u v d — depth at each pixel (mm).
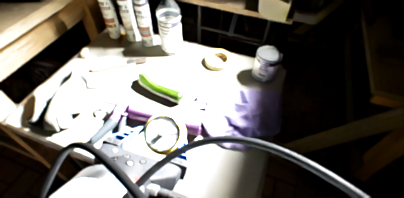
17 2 808
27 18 752
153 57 910
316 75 1836
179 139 355
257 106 759
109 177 200
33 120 675
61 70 853
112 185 194
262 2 889
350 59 1720
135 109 680
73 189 181
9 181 1283
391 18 1276
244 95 772
